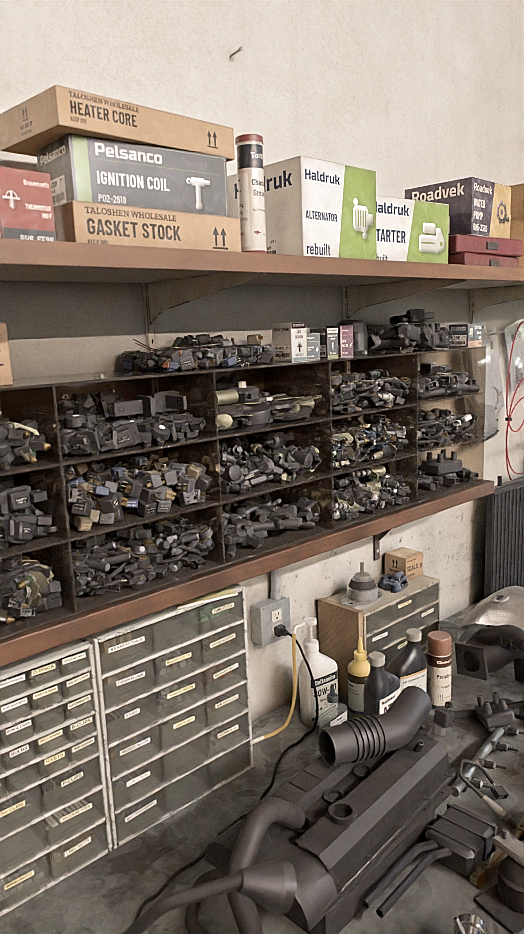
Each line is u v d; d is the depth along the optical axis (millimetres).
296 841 1157
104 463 1466
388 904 1182
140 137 1116
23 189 985
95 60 1347
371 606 1922
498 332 2381
